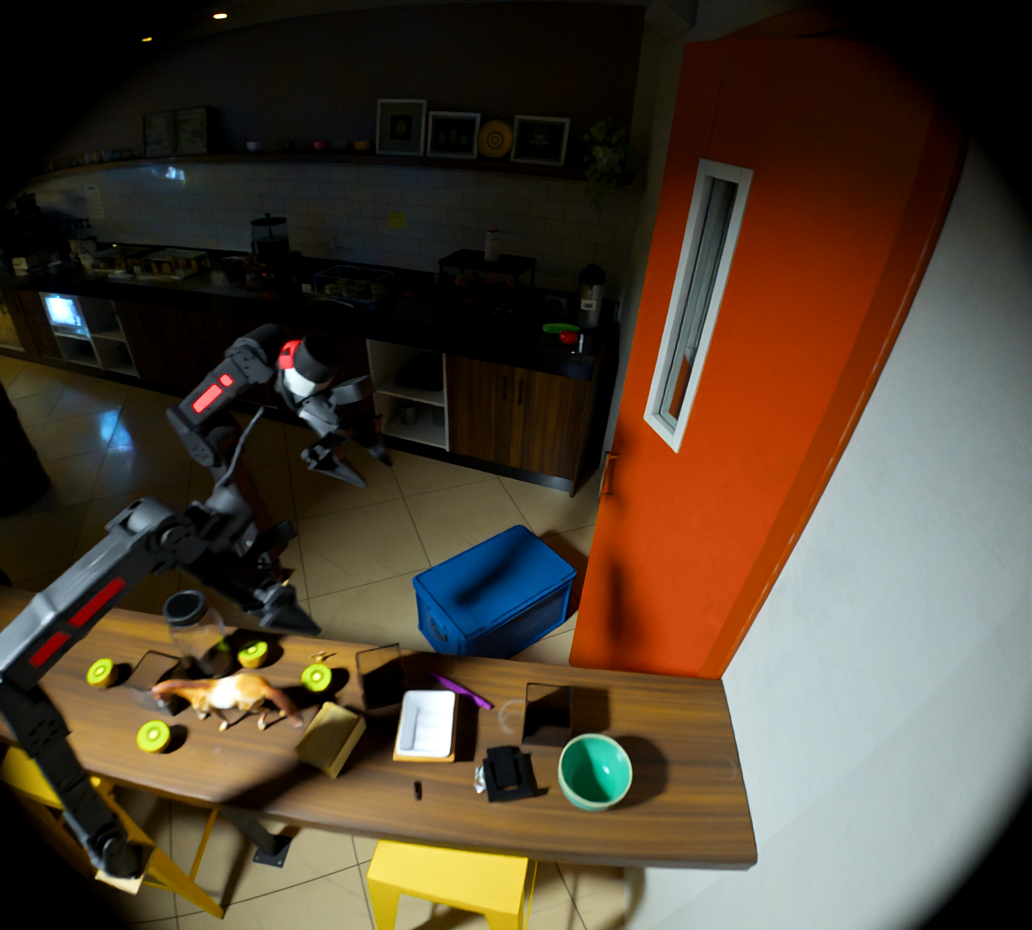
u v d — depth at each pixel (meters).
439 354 3.513
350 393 0.714
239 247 3.519
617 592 1.612
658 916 1.159
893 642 0.526
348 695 0.930
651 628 1.429
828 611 0.664
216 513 0.628
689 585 1.214
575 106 2.408
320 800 0.780
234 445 0.910
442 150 2.636
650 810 0.797
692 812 0.796
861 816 0.507
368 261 3.281
